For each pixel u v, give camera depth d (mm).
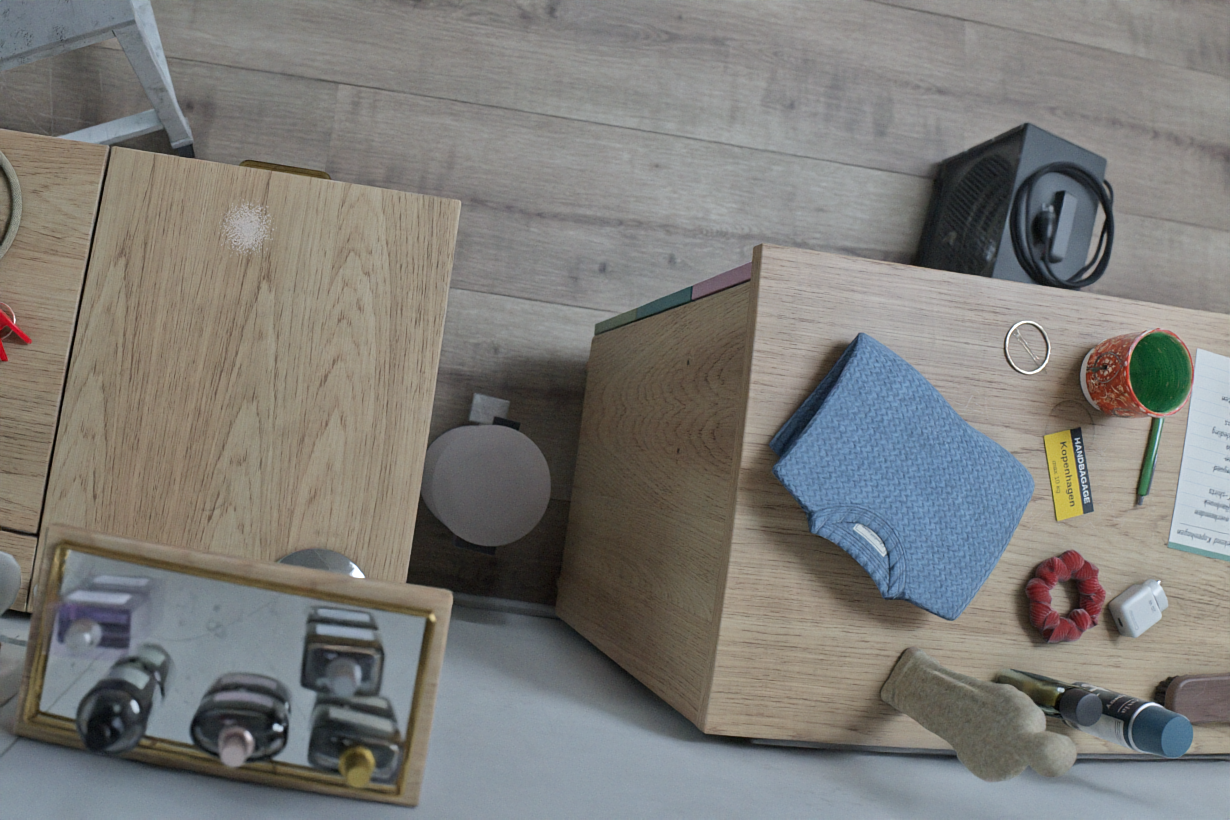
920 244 1907
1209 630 963
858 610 984
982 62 1992
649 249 1927
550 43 2011
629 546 1345
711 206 1942
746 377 1044
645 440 1363
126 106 1997
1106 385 972
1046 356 1032
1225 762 957
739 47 2005
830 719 962
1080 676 960
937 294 1048
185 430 1132
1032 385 1026
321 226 1175
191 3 2038
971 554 945
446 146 1972
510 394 1878
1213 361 1023
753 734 962
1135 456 1006
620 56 2004
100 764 706
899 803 816
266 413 1134
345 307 1157
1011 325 1039
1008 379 1028
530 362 1889
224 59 2013
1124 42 1998
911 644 975
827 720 962
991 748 768
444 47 2012
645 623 1218
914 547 949
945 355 1035
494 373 1886
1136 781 889
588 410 1703
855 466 966
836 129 1968
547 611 1732
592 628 1439
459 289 1918
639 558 1293
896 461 966
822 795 832
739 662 977
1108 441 1011
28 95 2005
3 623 1075
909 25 2010
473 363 1890
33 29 1337
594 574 1485
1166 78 1981
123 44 1405
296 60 2011
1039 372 1028
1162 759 978
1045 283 1588
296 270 1166
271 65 2010
